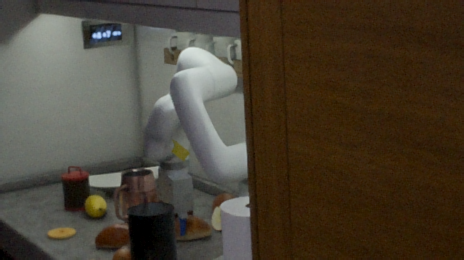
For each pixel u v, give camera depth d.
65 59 3.089
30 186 3.070
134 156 3.269
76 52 3.106
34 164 3.084
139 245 2.019
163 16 2.269
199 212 2.703
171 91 2.161
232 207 1.742
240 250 1.706
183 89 2.134
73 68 3.108
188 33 2.775
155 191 2.602
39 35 3.032
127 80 3.215
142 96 3.223
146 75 3.173
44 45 3.045
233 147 2.134
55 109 3.096
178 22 2.210
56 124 3.105
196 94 2.130
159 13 2.285
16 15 2.983
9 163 3.039
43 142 3.090
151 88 3.155
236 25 1.994
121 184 2.592
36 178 3.077
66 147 3.135
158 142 2.316
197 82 2.148
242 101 2.675
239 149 2.131
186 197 2.390
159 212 2.098
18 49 3.002
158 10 2.287
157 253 2.018
